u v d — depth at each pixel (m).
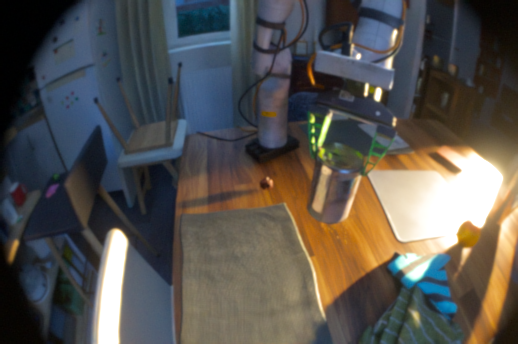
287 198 0.687
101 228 1.538
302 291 0.477
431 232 0.577
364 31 0.307
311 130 0.384
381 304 0.443
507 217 0.538
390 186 0.723
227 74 1.898
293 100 1.079
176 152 1.332
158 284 0.685
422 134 1.011
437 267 0.475
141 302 0.543
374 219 0.624
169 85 1.085
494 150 1.304
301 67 1.661
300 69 1.671
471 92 1.364
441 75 1.468
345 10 1.434
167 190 1.860
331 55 0.245
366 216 0.633
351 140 0.926
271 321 0.428
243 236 0.587
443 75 1.470
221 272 0.511
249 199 0.685
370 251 0.548
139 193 1.528
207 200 0.681
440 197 0.682
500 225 0.569
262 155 0.793
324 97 0.354
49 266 0.773
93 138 0.726
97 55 1.142
